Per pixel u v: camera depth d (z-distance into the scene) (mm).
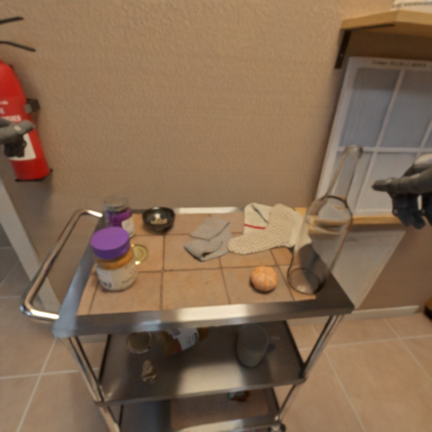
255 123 763
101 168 783
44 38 588
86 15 575
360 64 686
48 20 571
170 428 893
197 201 894
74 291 517
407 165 855
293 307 514
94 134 723
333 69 704
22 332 1308
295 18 627
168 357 760
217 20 610
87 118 697
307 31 645
